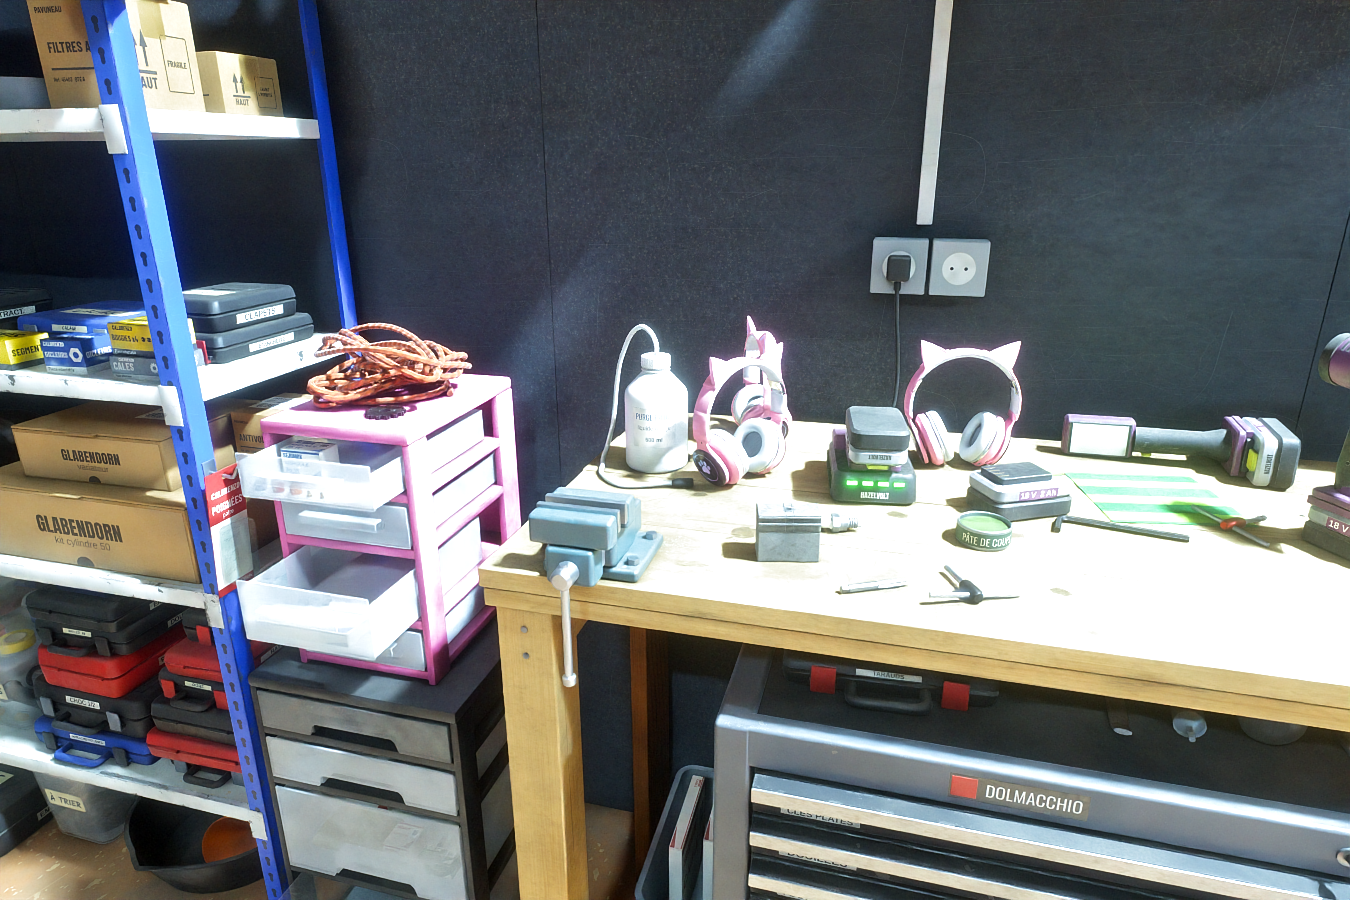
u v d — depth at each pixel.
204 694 1.523
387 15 1.439
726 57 1.314
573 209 1.458
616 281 1.478
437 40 1.430
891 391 1.409
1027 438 1.373
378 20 1.446
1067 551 0.957
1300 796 0.793
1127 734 0.864
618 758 1.818
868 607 0.838
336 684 1.300
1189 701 0.756
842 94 1.286
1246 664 0.742
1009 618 0.817
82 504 1.395
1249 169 1.176
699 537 0.995
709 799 1.594
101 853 1.753
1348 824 0.752
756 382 1.387
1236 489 1.132
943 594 0.838
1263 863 0.781
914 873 0.853
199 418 1.265
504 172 1.471
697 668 1.689
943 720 0.901
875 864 0.863
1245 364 1.254
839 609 0.835
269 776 1.388
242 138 1.539
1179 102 1.173
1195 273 1.234
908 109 1.268
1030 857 0.839
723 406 1.498
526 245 1.503
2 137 1.685
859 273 1.362
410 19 1.431
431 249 1.556
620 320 1.499
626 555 0.918
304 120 1.434
